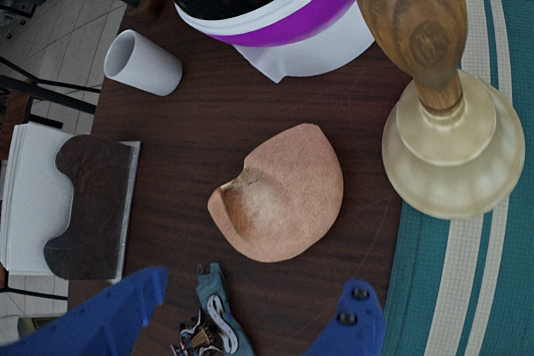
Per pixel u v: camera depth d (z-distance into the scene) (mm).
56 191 259
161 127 308
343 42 209
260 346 228
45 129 245
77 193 269
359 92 217
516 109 164
